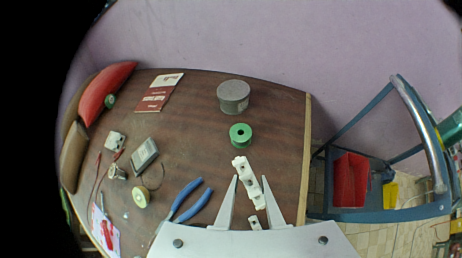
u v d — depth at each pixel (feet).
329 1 0.597
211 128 1.080
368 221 0.906
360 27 0.731
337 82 1.399
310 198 2.718
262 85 1.472
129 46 0.726
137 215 0.563
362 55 0.992
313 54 1.149
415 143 1.960
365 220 0.946
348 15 0.667
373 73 1.129
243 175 0.479
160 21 0.639
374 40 0.789
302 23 0.861
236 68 1.432
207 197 0.799
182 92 1.177
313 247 0.183
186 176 0.853
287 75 1.458
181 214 0.720
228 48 1.174
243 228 0.803
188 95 1.177
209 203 0.820
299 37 1.004
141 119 0.909
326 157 2.126
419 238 2.691
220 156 0.995
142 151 0.743
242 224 0.814
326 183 1.907
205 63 1.354
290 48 1.133
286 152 1.150
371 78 1.196
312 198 2.727
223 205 0.351
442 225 3.452
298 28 0.917
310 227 0.232
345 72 1.246
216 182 0.901
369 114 1.717
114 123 0.753
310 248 0.181
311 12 0.741
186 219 0.697
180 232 0.164
